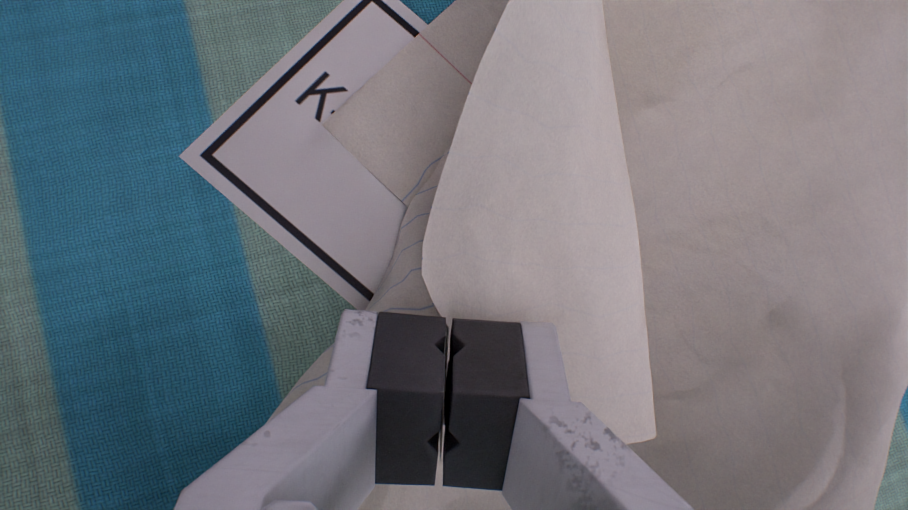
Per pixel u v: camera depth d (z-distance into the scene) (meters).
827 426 0.123
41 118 0.125
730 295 0.130
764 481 0.122
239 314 0.125
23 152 0.123
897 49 0.129
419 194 0.130
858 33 0.130
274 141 0.132
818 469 0.122
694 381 0.129
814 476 0.121
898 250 0.128
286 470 0.066
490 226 0.100
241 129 0.131
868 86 0.130
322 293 0.129
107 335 0.120
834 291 0.126
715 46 0.139
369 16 0.141
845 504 0.123
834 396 0.123
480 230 0.099
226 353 0.124
